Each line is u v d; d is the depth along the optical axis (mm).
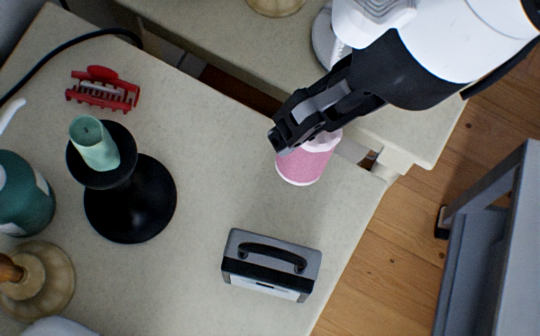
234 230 732
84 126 613
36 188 757
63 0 901
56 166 854
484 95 1776
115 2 992
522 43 447
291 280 722
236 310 823
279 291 771
